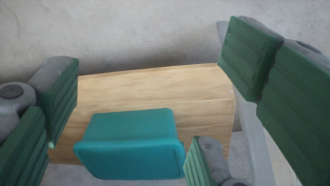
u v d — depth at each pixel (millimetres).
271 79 54
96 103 797
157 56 905
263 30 64
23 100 52
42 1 721
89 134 752
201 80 720
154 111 797
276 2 726
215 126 876
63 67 75
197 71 696
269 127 52
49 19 776
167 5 757
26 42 841
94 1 739
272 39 58
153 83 731
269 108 54
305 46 53
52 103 61
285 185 955
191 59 913
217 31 823
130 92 759
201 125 872
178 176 811
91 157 745
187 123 864
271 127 51
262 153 426
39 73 69
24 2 714
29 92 56
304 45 53
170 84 733
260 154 425
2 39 819
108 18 788
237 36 77
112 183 1099
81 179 1125
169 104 795
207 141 102
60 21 786
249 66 67
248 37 68
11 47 853
